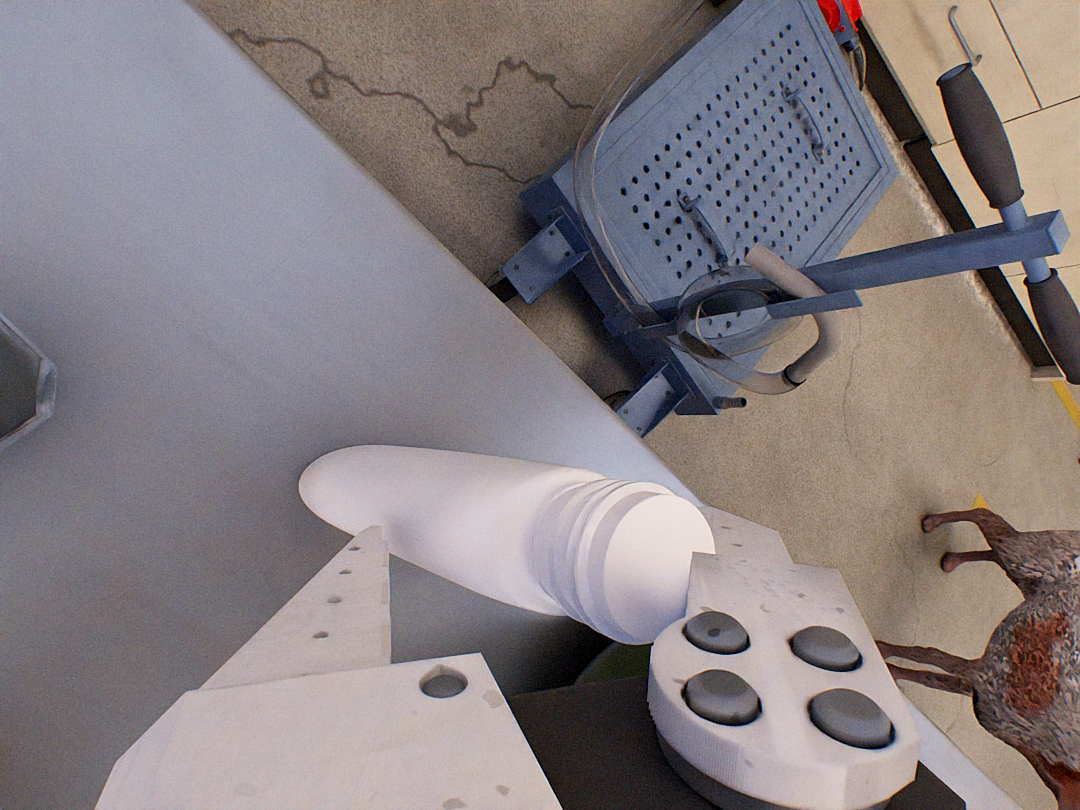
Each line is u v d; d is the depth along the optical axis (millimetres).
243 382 194
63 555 172
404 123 1137
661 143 1196
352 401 210
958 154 1741
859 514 1766
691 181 1232
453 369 228
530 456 243
